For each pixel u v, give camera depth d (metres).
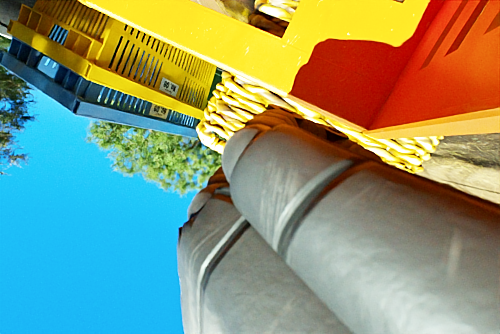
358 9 0.153
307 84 0.161
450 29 0.113
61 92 0.552
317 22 0.159
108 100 0.605
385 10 0.150
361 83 0.154
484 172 2.860
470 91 0.074
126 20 0.192
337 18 0.156
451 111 0.077
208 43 0.176
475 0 0.105
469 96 0.074
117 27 0.549
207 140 0.323
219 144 0.319
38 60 0.621
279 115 0.051
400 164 0.313
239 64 0.171
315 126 0.064
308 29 0.160
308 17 0.160
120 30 0.558
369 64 0.153
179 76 0.804
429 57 0.122
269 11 0.290
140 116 0.702
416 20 0.146
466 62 0.085
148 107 0.740
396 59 0.149
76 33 0.563
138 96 0.661
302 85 0.162
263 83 0.169
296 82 0.163
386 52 0.150
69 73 0.547
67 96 0.544
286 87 0.164
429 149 0.318
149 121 0.746
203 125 0.328
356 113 0.155
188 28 0.179
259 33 0.167
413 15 0.147
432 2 0.145
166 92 0.775
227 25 0.172
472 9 0.103
